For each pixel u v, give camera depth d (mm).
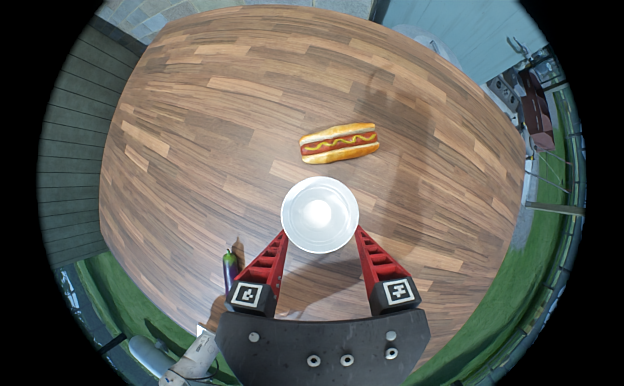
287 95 341
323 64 337
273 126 343
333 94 336
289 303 344
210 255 352
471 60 560
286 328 64
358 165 335
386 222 333
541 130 534
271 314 91
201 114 351
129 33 453
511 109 985
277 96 342
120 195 375
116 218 380
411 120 328
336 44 335
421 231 329
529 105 689
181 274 359
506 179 309
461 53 574
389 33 327
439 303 324
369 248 136
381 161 333
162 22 519
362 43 331
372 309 92
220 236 350
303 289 342
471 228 320
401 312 66
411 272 330
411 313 63
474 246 319
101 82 598
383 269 109
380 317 66
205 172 351
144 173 364
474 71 619
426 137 327
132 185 369
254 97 344
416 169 329
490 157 314
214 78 350
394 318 63
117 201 378
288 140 341
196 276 356
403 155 330
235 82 347
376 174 333
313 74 338
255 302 85
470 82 314
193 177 353
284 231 170
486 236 315
